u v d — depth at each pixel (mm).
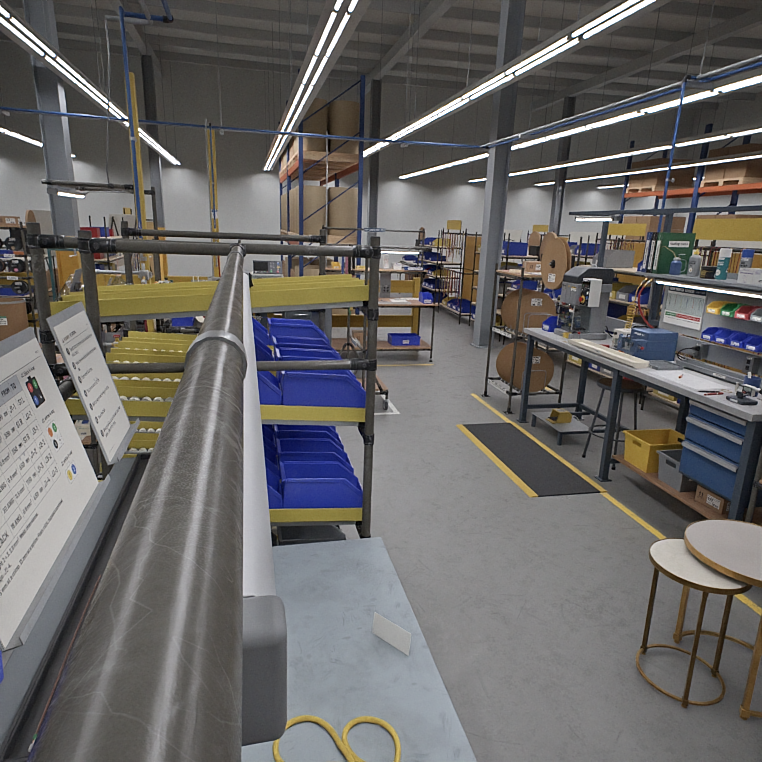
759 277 3591
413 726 1112
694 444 3559
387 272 8093
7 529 735
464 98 7212
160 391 1781
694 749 2175
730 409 3204
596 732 2219
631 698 2386
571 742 2172
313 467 1953
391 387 6736
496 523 3718
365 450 1760
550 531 3648
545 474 4468
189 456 153
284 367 1631
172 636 89
